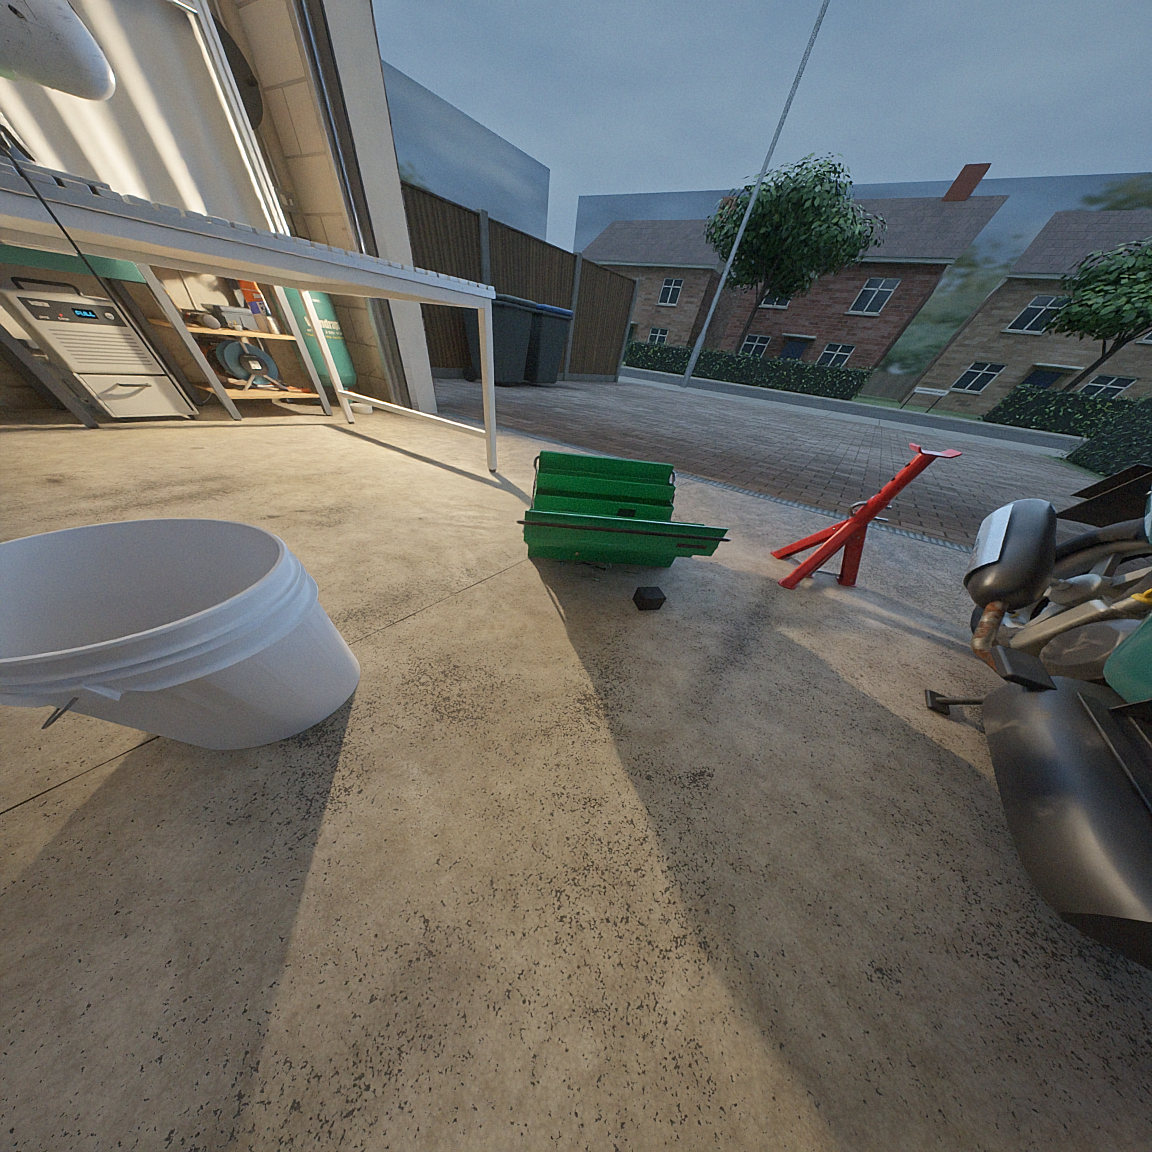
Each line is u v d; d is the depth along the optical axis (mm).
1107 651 528
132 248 1145
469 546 1079
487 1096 306
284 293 1737
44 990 325
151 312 1764
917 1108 326
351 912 390
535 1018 344
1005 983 403
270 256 760
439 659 700
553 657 740
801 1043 350
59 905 370
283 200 1839
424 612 809
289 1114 289
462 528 1171
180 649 323
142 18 1045
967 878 487
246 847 426
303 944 367
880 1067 343
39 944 347
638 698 677
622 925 407
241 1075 301
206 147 1245
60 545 406
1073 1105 338
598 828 486
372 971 357
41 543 393
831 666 816
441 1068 315
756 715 676
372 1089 302
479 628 786
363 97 1512
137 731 522
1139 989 412
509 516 1291
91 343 1454
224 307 1795
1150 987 415
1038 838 378
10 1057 295
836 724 680
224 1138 277
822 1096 326
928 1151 308
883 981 393
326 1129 285
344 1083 303
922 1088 336
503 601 876
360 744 544
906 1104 327
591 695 670
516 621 820
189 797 462
